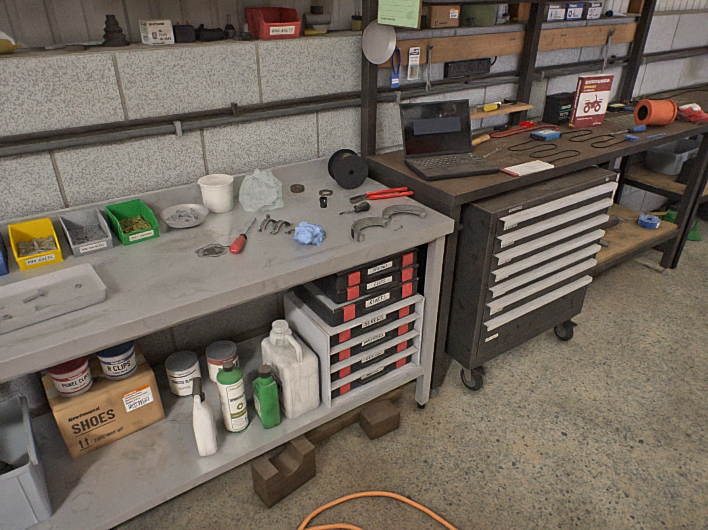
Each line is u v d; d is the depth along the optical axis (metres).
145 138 1.639
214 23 1.804
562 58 2.606
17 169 1.478
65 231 1.475
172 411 1.785
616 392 2.204
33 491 1.366
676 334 2.562
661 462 1.888
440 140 2.008
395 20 1.723
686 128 2.473
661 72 3.177
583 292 2.388
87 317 1.200
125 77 1.536
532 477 1.830
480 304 1.946
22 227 1.478
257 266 1.413
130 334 1.202
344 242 1.541
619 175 3.239
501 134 2.366
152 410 1.713
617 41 2.769
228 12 1.810
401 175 1.915
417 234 1.613
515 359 2.390
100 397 1.576
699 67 3.412
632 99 3.121
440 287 1.911
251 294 1.349
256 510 1.713
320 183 1.973
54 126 1.486
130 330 1.198
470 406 2.129
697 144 3.354
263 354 1.783
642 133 2.391
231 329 2.140
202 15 1.767
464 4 2.042
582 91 2.358
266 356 1.761
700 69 3.430
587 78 2.335
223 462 1.600
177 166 1.733
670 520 1.688
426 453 1.919
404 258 1.739
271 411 1.683
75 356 1.185
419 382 2.053
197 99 1.680
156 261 1.435
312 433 1.936
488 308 1.982
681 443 1.966
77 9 1.565
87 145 1.555
